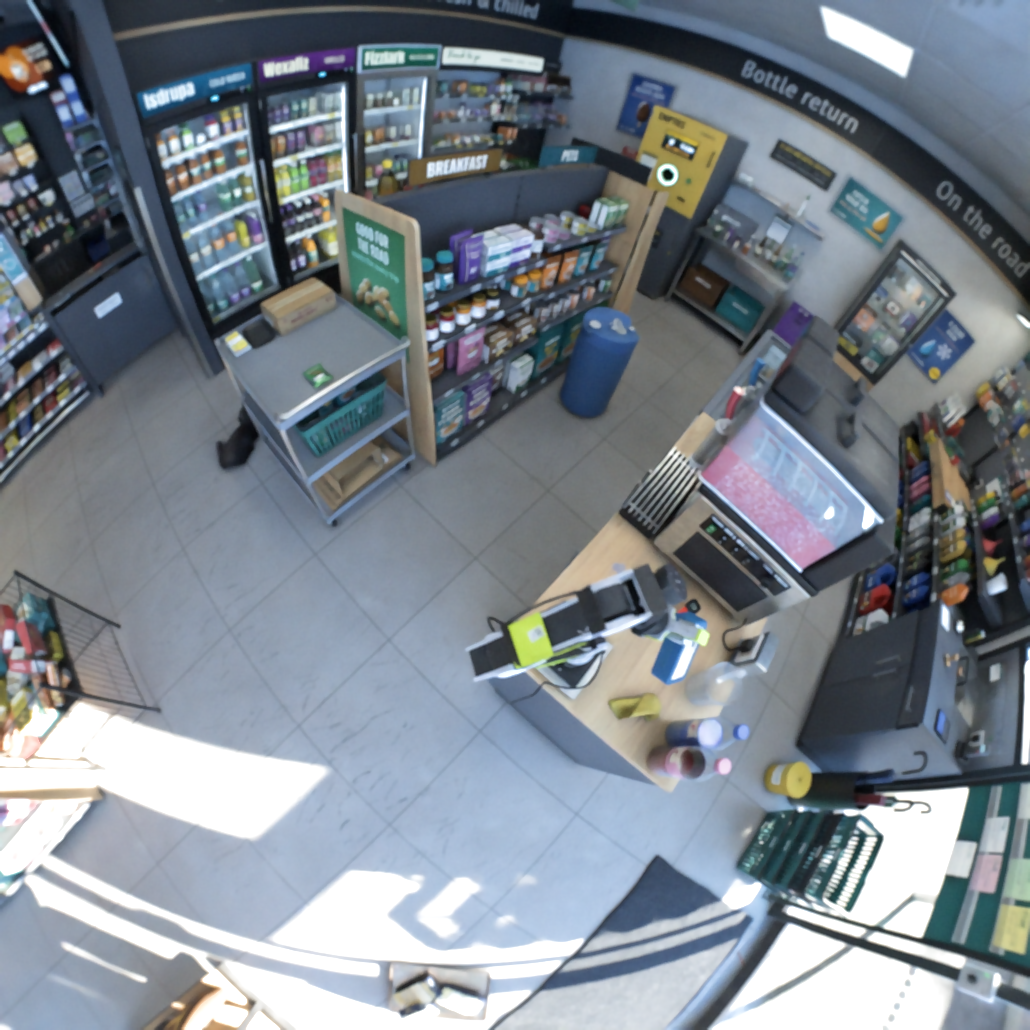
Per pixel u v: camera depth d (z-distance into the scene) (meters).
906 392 2.854
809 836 1.259
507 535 2.153
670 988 1.136
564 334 2.412
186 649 1.527
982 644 1.309
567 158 1.629
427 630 1.848
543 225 1.705
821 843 1.166
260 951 0.936
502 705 1.754
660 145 2.438
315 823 1.339
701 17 1.591
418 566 1.983
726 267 3.473
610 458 2.532
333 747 1.517
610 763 1.166
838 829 1.152
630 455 2.578
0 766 0.495
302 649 1.681
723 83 2.048
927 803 0.958
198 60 0.875
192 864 1.054
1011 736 0.822
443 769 1.574
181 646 1.525
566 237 1.808
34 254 1.598
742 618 1.102
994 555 1.423
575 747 1.380
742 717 1.906
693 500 0.988
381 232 1.217
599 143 3.276
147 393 2.118
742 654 1.039
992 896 0.439
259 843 1.221
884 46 0.663
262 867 1.168
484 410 2.289
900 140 1.421
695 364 3.244
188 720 1.382
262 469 2.049
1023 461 1.463
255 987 0.815
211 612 1.642
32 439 1.634
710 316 3.481
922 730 1.090
